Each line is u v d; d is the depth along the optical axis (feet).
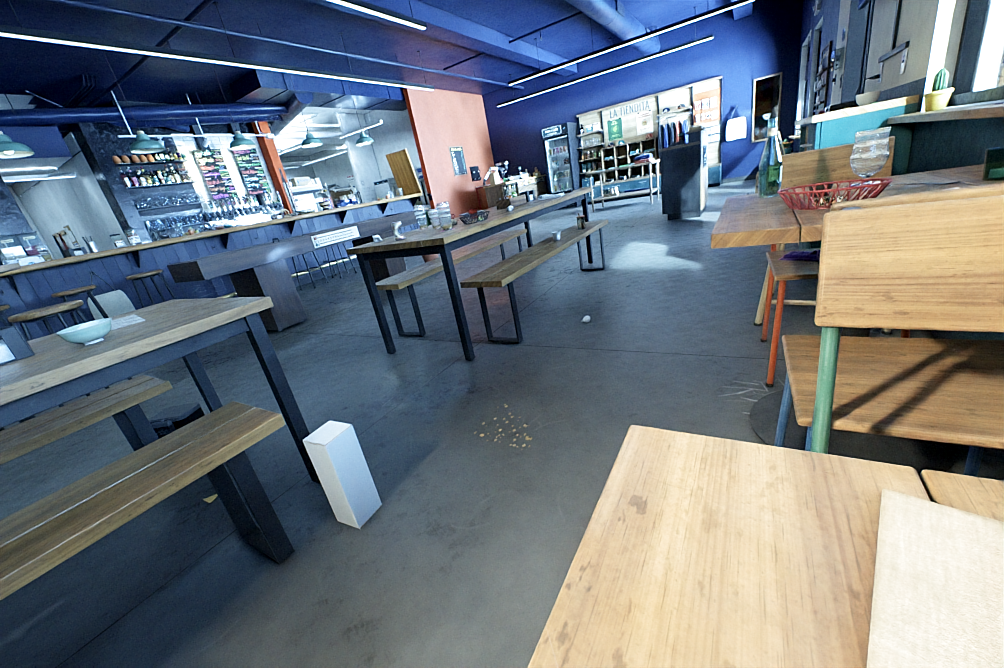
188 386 9.526
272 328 12.872
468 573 3.510
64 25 13.499
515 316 7.969
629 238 16.522
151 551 4.509
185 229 23.481
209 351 12.173
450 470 4.855
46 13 12.688
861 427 2.242
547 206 10.162
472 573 3.502
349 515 4.212
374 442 5.748
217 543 4.431
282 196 27.757
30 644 3.666
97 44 11.395
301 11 15.631
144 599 3.900
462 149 33.898
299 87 22.248
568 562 3.430
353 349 9.808
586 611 0.659
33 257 18.291
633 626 0.625
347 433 4.084
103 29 14.183
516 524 3.910
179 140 23.101
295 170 49.021
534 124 34.812
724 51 26.662
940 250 1.476
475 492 4.426
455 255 11.199
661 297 9.177
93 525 2.748
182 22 13.722
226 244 18.107
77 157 20.590
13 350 3.588
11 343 3.578
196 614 3.635
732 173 29.084
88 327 3.572
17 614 4.022
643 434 1.049
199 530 4.688
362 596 3.493
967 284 1.460
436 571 3.588
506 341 8.303
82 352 3.400
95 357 3.193
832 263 1.660
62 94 18.776
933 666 0.506
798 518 0.744
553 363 7.047
